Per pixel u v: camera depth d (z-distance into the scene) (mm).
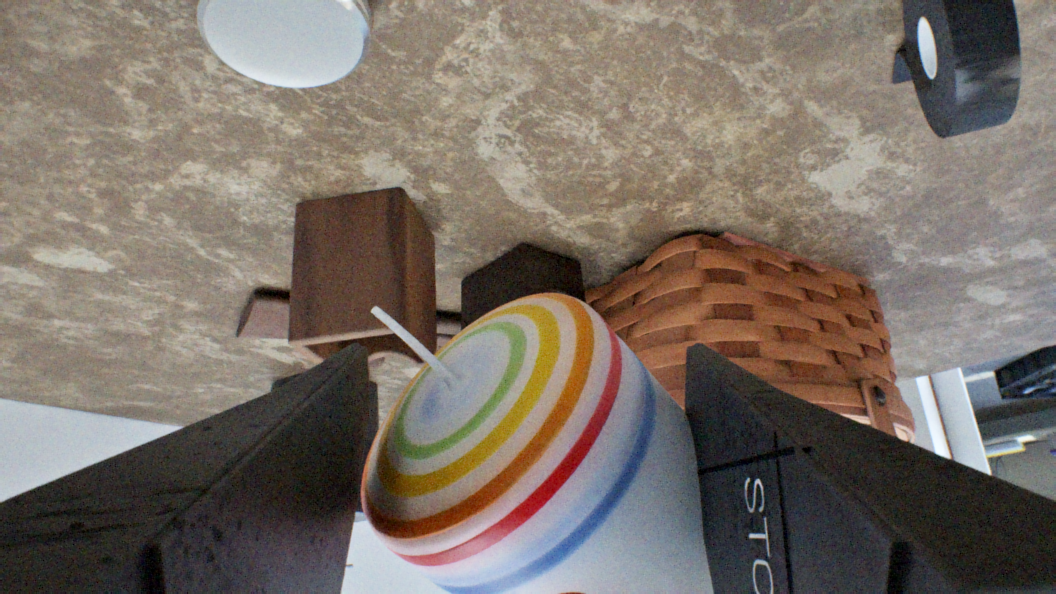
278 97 420
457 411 118
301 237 508
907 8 376
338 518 114
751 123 474
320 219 511
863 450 84
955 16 316
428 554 111
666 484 117
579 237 594
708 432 118
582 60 411
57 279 595
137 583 63
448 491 109
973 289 752
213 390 866
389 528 115
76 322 671
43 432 862
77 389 831
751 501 99
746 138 488
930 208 592
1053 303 805
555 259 610
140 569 63
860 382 579
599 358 114
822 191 556
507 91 430
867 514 70
